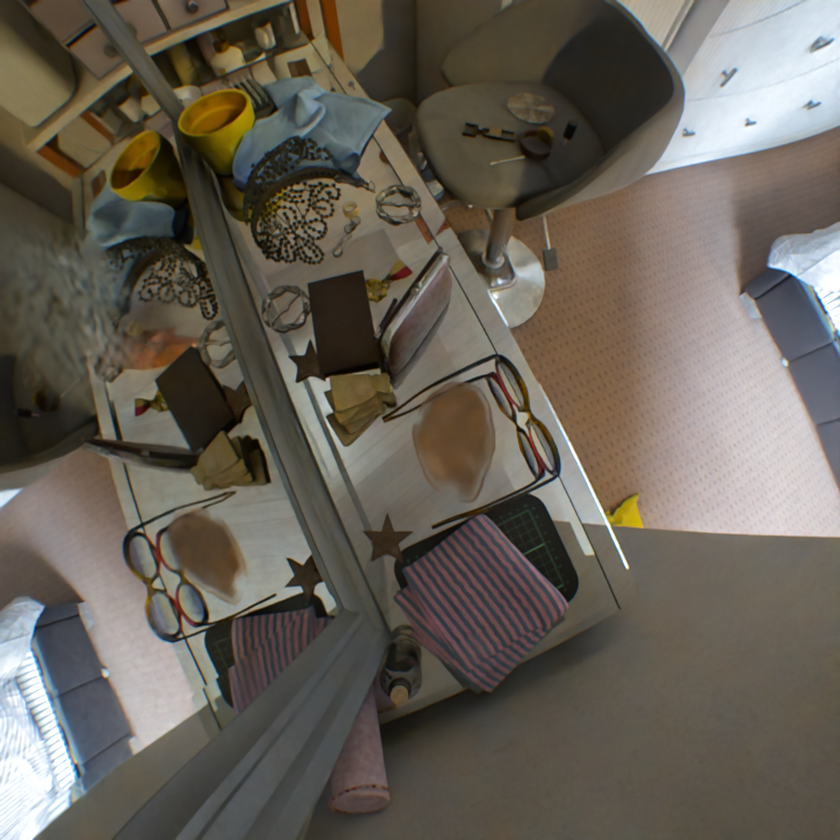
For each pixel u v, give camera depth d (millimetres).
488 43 725
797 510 1247
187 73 799
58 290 174
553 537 455
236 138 477
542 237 1432
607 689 357
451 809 277
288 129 549
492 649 413
